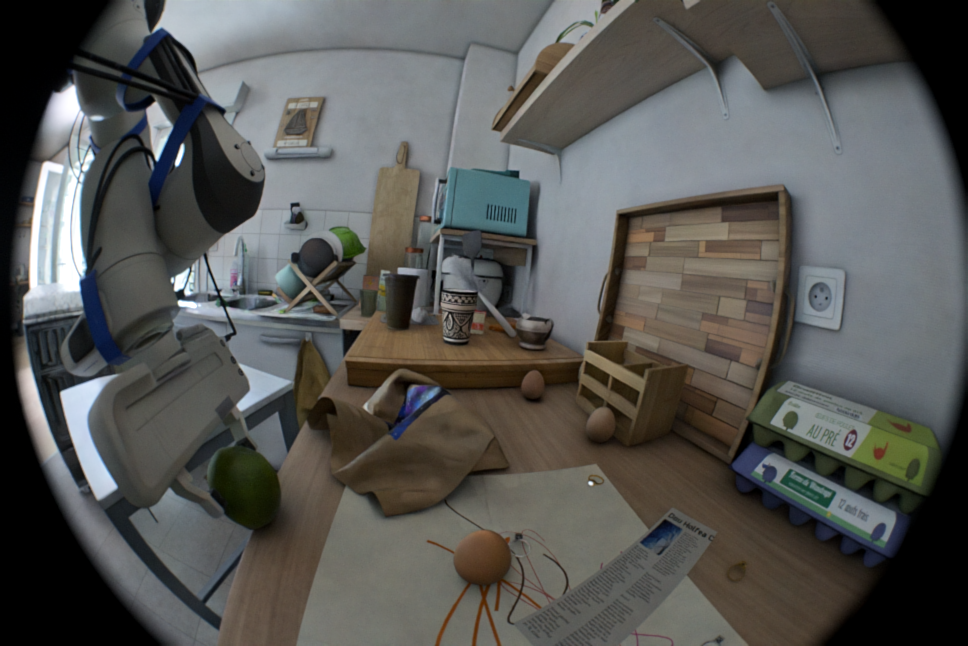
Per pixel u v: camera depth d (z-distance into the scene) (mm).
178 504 436
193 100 97
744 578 81
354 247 1254
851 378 135
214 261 1235
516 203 1076
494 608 114
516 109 753
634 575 132
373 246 1513
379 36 1233
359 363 457
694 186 427
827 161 161
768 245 278
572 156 870
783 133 224
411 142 1550
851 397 128
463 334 633
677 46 310
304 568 110
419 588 125
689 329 414
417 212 1619
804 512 96
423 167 1593
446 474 239
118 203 63
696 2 146
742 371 299
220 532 474
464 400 473
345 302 1457
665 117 472
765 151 267
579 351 793
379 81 1421
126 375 59
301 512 167
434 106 1554
